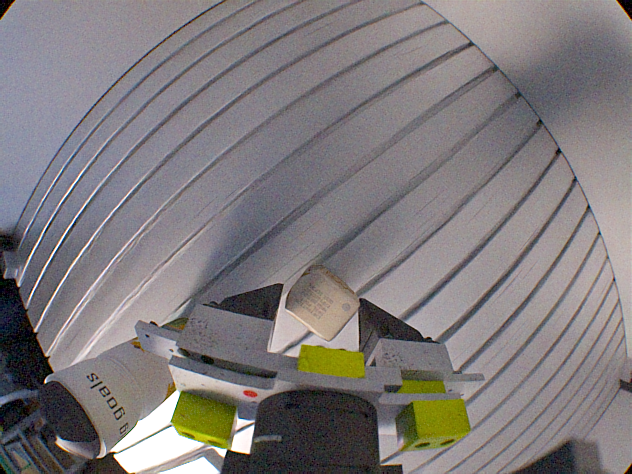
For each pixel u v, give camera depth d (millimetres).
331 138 293
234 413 113
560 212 280
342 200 290
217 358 113
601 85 146
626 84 106
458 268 294
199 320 129
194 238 305
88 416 96
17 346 722
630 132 138
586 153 235
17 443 530
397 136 303
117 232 297
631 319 237
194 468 266
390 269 297
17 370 665
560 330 272
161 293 291
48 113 237
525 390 271
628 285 235
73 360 292
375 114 293
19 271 304
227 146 296
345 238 300
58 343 306
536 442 262
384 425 122
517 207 290
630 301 235
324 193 303
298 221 290
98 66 256
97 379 120
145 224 297
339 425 89
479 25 256
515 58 249
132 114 305
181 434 105
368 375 120
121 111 305
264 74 299
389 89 306
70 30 163
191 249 292
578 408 262
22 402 1053
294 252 289
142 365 167
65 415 82
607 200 234
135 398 144
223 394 111
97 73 265
